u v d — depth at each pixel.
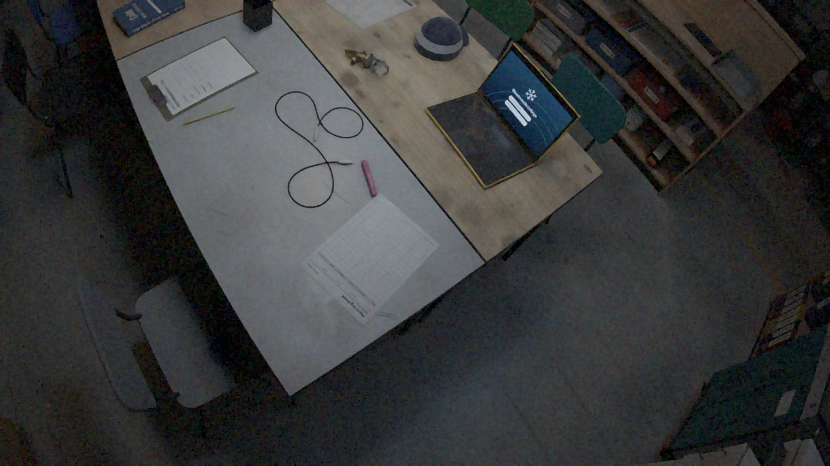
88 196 1.735
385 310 1.085
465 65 1.574
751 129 3.428
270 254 1.082
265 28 1.449
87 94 1.474
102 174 1.802
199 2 1.455
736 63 2.053
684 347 2.095
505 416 1.738
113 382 0.790
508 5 1.887
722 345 2.163
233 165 1.172
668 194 2.609
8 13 2.113
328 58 1.438
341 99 1.364
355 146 1.292
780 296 2.327
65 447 1.222
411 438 1.618
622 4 2.452
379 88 1.421
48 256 1.553
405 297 1.112
